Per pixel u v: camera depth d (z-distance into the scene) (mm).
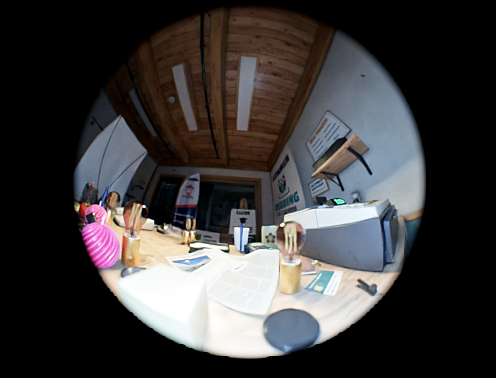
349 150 308
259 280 118
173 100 866
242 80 750
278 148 1772
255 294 76
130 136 397
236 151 2186
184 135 1625
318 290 53
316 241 179
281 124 1481
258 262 185
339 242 111
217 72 577
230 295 71
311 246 191
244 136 1783
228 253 292
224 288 87
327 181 658
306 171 989
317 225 197
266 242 362
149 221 273
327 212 172
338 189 528
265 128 1592
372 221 56
